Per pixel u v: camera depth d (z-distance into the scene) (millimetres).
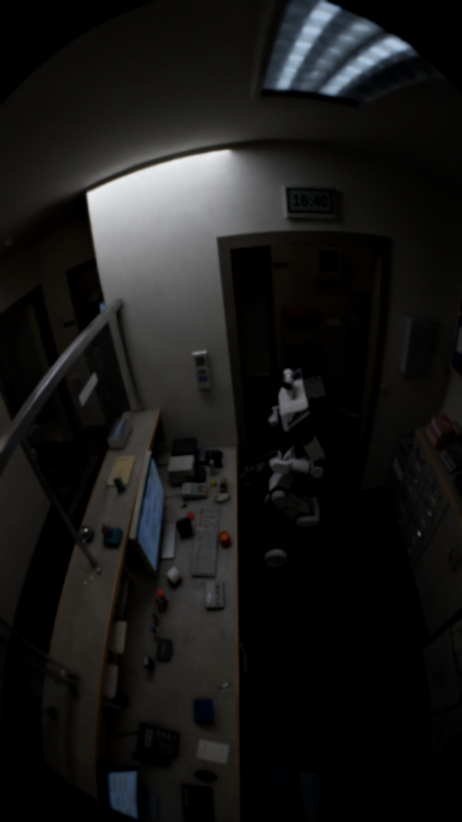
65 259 2692
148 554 1348
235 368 1926
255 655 1686
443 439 1646
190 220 1451
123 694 915
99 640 876
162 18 134
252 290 8006
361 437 2280
